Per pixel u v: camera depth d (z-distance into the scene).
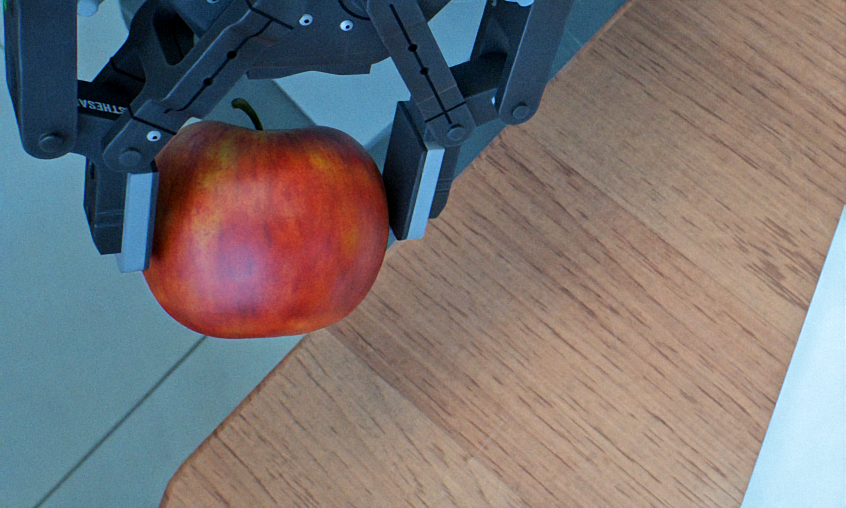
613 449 0.539
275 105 1.098
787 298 0.562
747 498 0.531
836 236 0.572
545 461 0.537
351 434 0.542
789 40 0.607
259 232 0.389
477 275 0.566
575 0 1.134
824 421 0.542
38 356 1.331
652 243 0.571
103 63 1.450
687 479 0.535
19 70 0.329
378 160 1.080
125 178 0.369
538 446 0.540
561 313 0.560
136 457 1.293
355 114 1.084
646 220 0.575
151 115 0.354
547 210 0.577
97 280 1.360
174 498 0.533
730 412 0.545
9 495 1.280
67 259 1.368
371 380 0.550
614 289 0.564
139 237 0.379
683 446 0.540
